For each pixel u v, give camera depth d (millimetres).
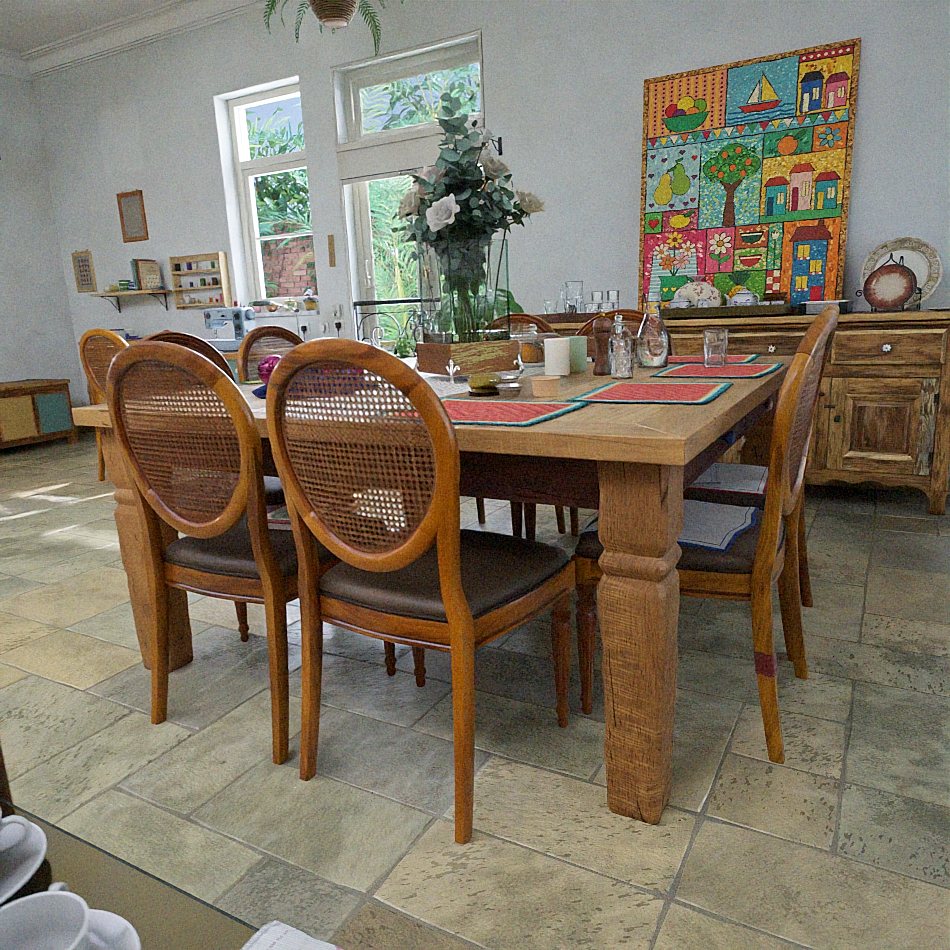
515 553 1628
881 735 1699
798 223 3594
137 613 2126
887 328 3218
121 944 592
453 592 1348
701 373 2115
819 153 3507
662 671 1356
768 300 3582
